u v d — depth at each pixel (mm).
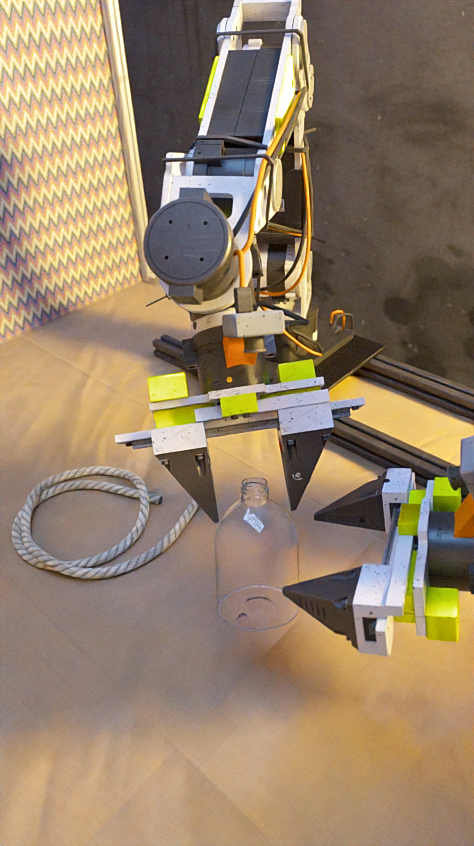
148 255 420
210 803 484
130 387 956
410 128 1438
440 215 1490
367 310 1775
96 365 1012
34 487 783
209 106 543
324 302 1870
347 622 402
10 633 614
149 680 568
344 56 1462
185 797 488
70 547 701
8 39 899
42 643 604
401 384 909
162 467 803
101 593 648
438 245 1531
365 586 403
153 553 677
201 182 469
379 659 575
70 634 610
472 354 1613
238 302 430
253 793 488
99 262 1170
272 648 588
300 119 685
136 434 495
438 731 520
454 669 564
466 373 1653
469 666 565
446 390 861
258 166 460
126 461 816
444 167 1428
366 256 1689
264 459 807
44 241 1067
